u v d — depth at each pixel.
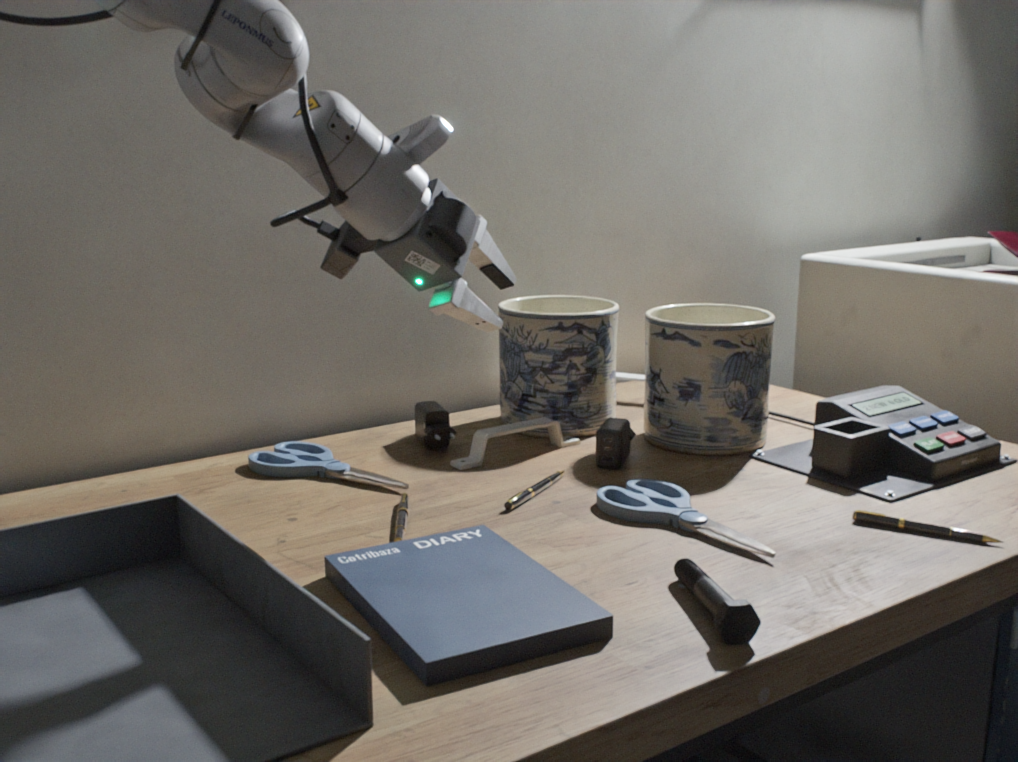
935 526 0.980
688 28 1.545
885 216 1.892
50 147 1.085
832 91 1.749
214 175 1.187
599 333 1.278
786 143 1.709
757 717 0.833
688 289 1.645
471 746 0.651
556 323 1.257
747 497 1.086
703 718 0.730
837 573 0.900
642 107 1.523
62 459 1.151
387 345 1.356
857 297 1.596
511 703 0.699
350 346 1.326
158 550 0.920
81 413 1.153
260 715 0.679
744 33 1.611
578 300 1.388
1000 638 1.351
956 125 1.961
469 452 1.241
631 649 0.771
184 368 1.210
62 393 1.138
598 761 0.678
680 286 1.634
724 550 0.950
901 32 1.821
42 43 1.063
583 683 0.724
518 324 1.277
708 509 1.052
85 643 0.775
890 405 1.227
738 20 1.599
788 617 0.820
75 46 1.081
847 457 1.124
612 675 0.735
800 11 1.671
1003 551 0.945
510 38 1.375
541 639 0.758
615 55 1.478
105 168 1.120
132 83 1.119
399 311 1.357
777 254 1.747
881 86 1.818
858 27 1.756
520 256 1.450
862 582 0.882
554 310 1.398
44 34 1.062
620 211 1.537
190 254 1.189
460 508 1.058
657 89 1.533
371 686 0.666
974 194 2.036
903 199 1.912
